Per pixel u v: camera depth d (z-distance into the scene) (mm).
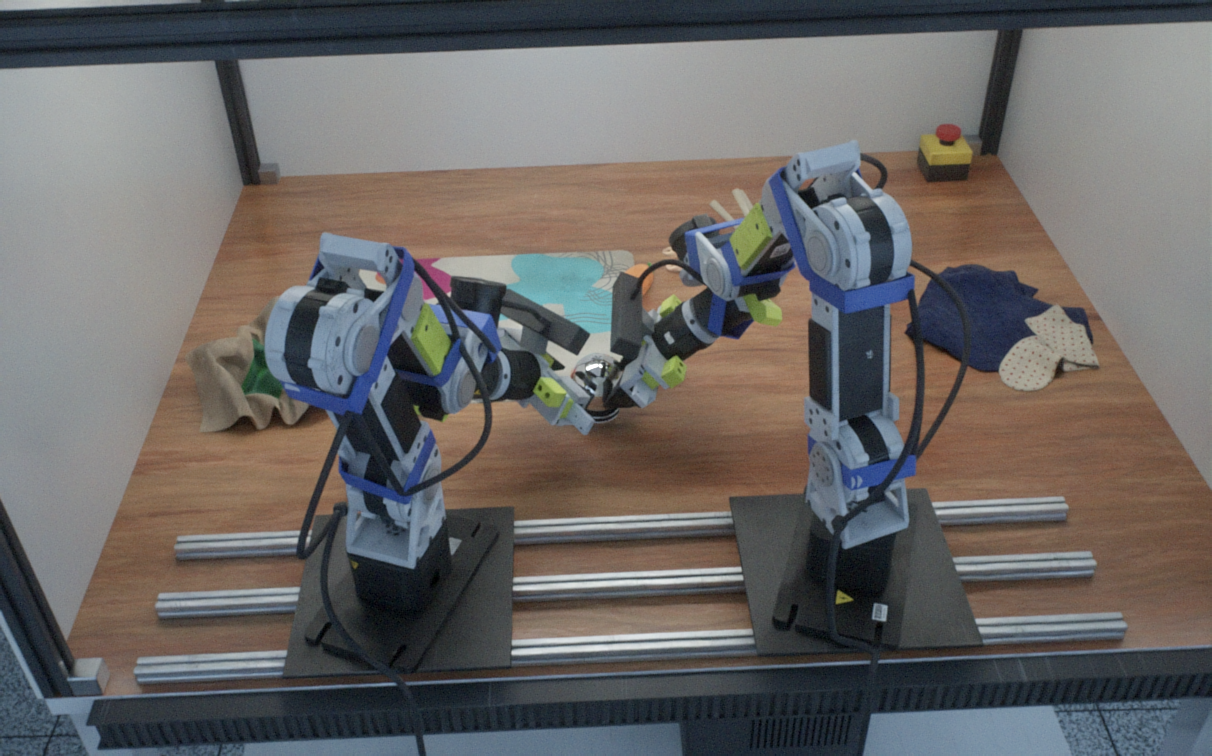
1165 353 1497
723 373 1597
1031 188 1906
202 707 1199
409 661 1189
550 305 1728
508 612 1248
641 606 1284
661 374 1405
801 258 1118
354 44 797
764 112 2017
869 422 1182
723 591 1292
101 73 1430
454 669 1195
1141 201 1542
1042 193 1863
